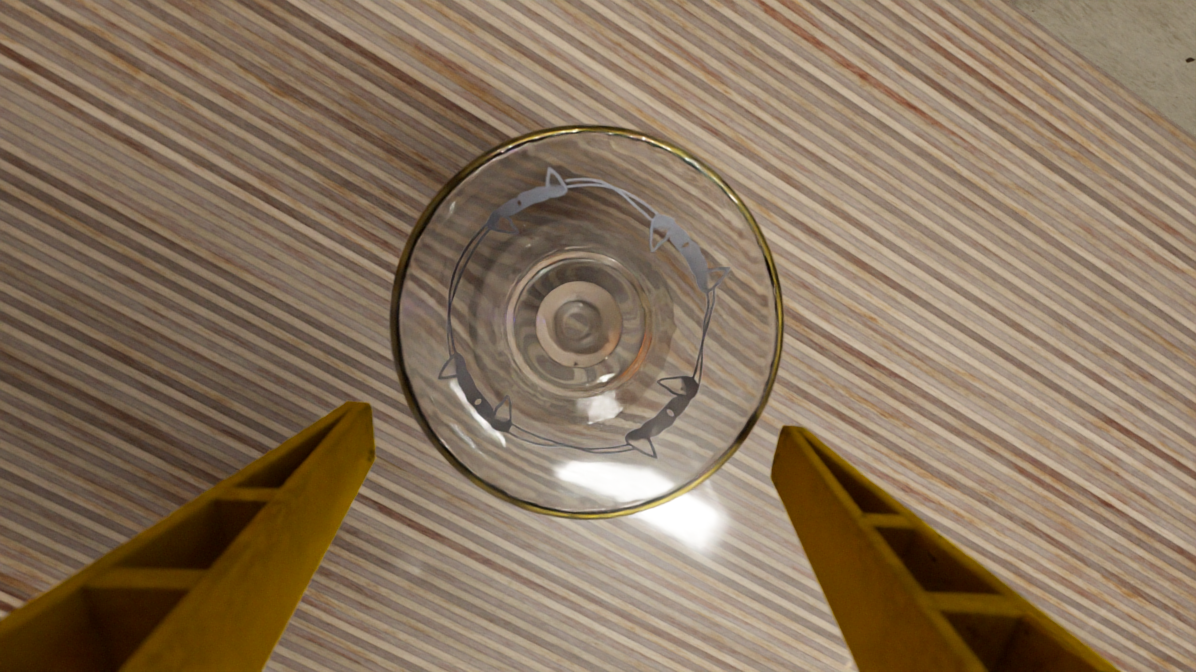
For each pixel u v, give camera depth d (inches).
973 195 10.91
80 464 9.71
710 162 10.38
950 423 11.20
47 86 9.25
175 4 9.34
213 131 9.54
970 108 10.78
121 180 9.45
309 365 9.95
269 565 2.65
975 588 2.74
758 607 11.09
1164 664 12.07
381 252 9.93
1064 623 11.77
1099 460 11.57
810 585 11.16
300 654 10.30
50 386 9.58
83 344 9.58
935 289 10.97
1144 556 11.83
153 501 9.87
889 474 11.15
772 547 11.03
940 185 10.83
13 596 9.76
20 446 9.60
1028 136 10.93
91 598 2.24
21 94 9.22
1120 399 11.52
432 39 9.76
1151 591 11.91
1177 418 11.68
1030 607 2.54
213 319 9.75
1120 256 11.29
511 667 10.70
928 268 10.93
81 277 9.50
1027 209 11.03
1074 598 11.75
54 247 9.43
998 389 11.25
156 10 9.32
